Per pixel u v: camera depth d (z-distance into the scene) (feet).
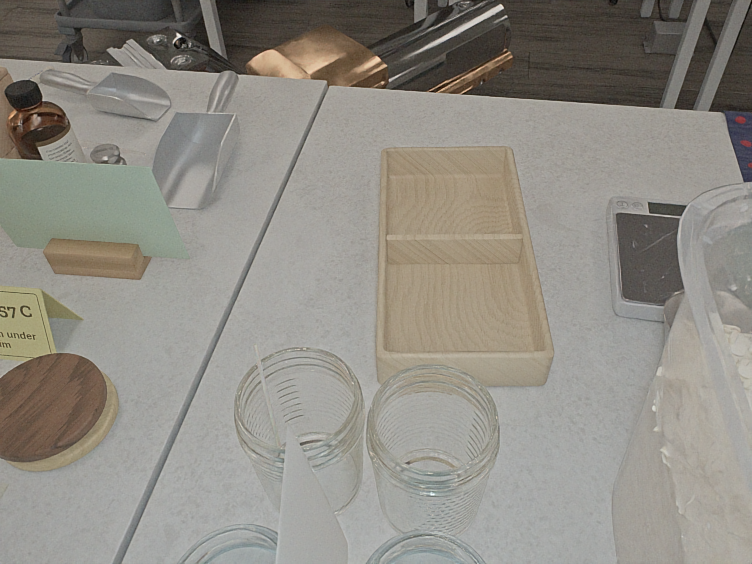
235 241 1.852
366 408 1.465
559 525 1.272
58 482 1.364
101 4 6.897
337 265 1.775
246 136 2.205
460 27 5.140
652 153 2.076
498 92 6.871
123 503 1.328
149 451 1.407
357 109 2.299
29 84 1.749
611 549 1.238
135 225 1.672
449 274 1.712
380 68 4.551
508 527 1.272
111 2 6.850
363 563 1.233
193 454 1.399
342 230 1.870
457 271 1.718
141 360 1.574
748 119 2.163
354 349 1.578
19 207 1.670
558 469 1.351
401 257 1.721
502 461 1.367
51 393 1.398
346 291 1.709
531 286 1.564
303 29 7.974
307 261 1.789
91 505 1.327
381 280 1.569
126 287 1.741
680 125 2.176
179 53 3.889
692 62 7.175
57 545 1.273
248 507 1.315
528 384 1.478
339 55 4.509
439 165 1.965
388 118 2.254
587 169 2.030
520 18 8.008
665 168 2.022
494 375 1.455
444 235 1.680
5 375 1.434
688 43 5.953
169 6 7.040
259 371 1.170
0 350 1.576
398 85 4.933
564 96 6.782
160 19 7.024
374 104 2.318
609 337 1.581
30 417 1.359
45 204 1.647
